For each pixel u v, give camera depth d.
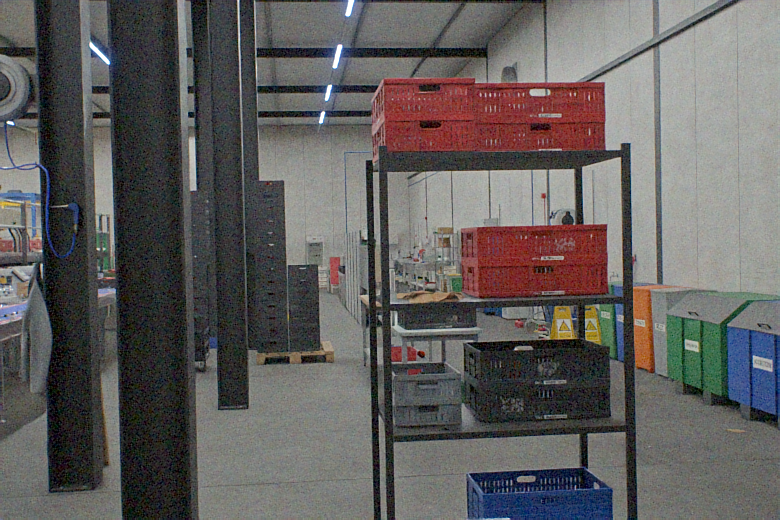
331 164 34.879
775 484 5.679
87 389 6.012
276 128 34.634
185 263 3.782
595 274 4.179
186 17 18.000
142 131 3.874
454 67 23.815
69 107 5.968
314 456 6.677
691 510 5.177
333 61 22.664
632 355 4.021
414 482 5.896
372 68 23.692
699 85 10.282
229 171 8.746
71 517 5.317
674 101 10.950
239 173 8.756
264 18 18.207
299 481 5.987
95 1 16.708
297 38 20.040
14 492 5.897
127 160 3.870
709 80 10.038
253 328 13.655
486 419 4.130
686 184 10.674
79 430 6.012
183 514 3.921
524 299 3.997
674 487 5.654
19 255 16.480
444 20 18.706
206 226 13.902
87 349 6.008
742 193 9.369
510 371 4.143
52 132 5.960
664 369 9.901
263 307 11.820
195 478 3.965
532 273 4.143
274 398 9.221
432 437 3.935
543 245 4.148
